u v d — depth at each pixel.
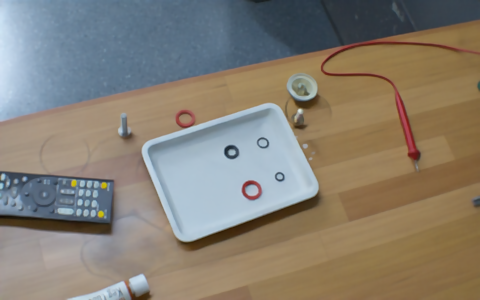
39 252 0.781
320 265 0.819
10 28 1.965
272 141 0.881
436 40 0.997
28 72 1.906
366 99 0.933
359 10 1.927
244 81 0.921
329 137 0.899
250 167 0.861
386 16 1.785
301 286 0.804
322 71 0.942
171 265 0.796
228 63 2.003
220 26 2.059
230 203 0.836
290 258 0.818
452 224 0.865
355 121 0.915
